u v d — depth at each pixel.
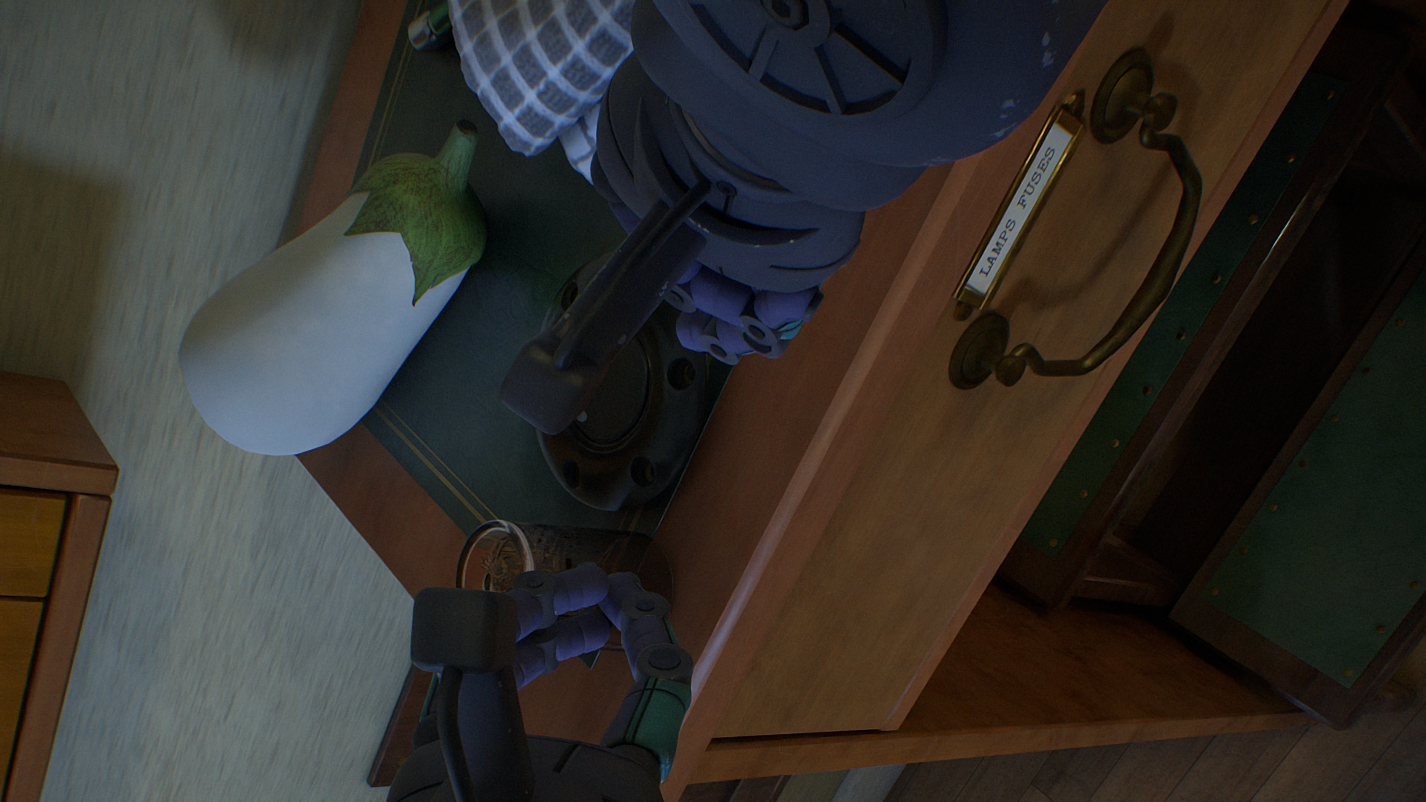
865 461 0.382
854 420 0.339
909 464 0.398
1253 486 0.913
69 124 0.504
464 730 0.197
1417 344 0.830
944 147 0.137
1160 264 0.377
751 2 0.128
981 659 0.681
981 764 1.329
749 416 0.357
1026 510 0.472
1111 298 0.411
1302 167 0.692
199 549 0.669
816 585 0.409
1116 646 0.860
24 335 0.545
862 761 0.517
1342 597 0.865
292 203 0.583
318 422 0.472
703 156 0.193
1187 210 0.369
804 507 0.350
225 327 0.450
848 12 0.124
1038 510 0.813
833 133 0.147
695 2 0.135
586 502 0.397
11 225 0.514
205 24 0.512
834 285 0.333
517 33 0.325
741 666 0.382
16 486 0.497
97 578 0.642
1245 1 0.356
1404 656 0.844
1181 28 0.346
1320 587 0.876
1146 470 0.768
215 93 0.532
